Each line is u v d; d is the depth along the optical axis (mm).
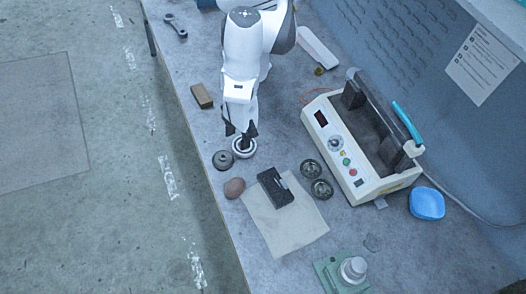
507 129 996
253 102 910
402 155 1105
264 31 870
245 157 1258
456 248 1143
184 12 1660
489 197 1111
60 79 2503
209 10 1681
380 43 1364
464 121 1114
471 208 1187
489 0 797
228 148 1280
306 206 1179
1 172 2104
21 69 2525
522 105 942
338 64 1551
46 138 2244
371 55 1432
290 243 1108
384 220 1175
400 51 1280
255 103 916
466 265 1117
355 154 1173
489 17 765
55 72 2533
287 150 1293
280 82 1471
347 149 1192
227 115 979
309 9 1739
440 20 1094
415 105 1285
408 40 1231
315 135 1284
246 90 844
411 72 1259
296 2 1761
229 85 849
